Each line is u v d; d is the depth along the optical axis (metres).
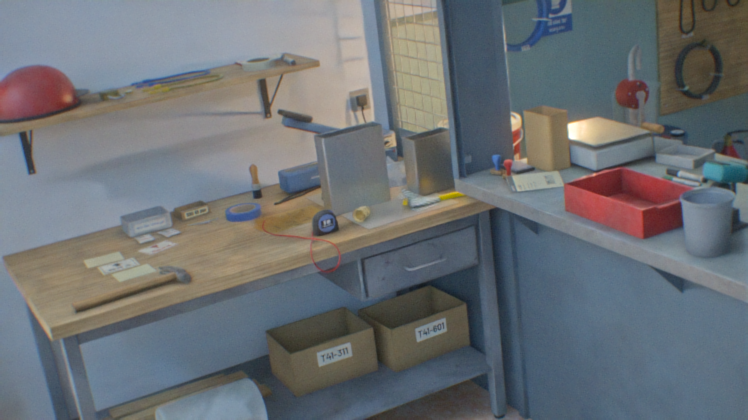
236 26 3.422
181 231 3.254
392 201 3.283
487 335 3.421
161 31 3.305
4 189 3.188
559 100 4.141
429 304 3.768
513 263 3.302
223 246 3.076
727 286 2.216
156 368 3.583
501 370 3.467
